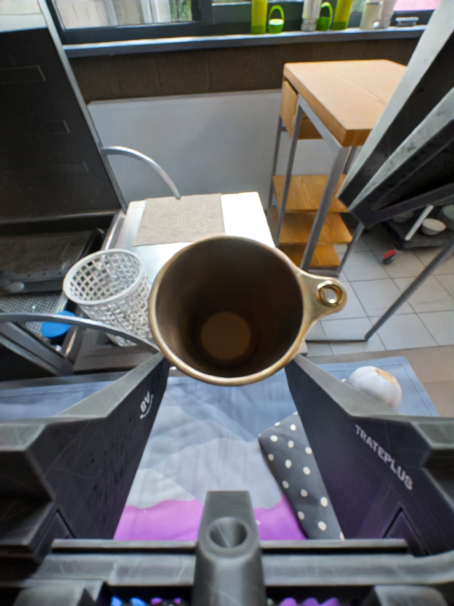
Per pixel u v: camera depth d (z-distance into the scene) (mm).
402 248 1515
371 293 1488
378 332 1312
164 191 1674
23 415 271
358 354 305
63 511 54
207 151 1489
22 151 574
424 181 67
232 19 1228
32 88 485
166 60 1270
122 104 1272
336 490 78
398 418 56
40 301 570
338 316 1388
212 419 262
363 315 1387
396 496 53
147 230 624
